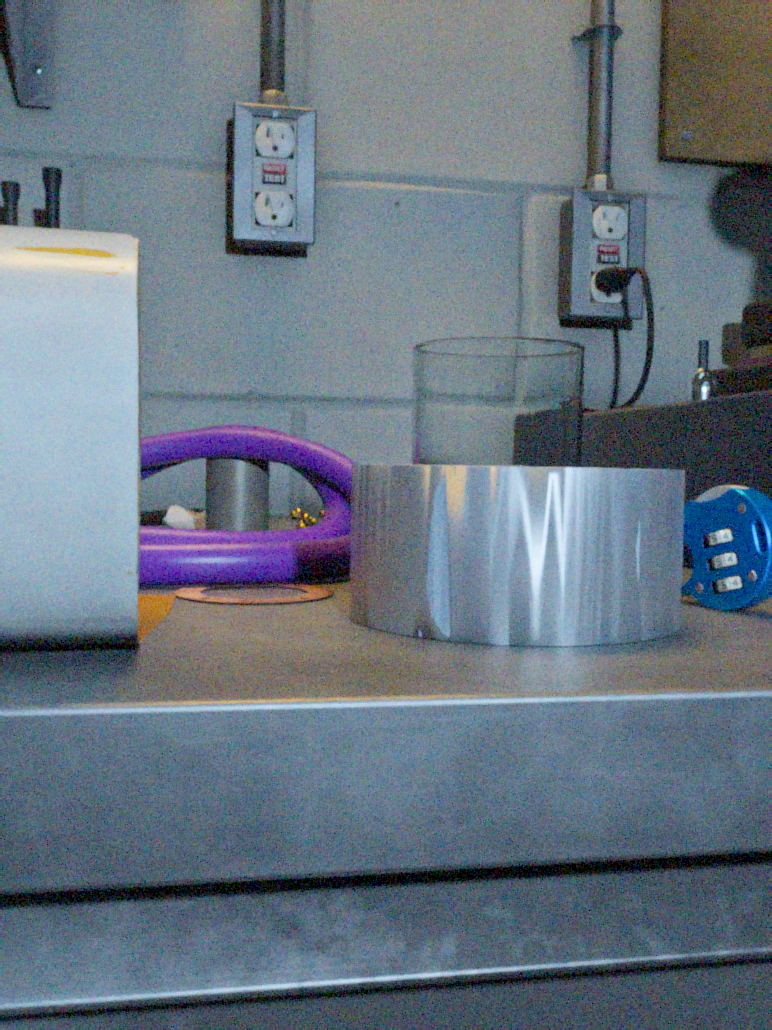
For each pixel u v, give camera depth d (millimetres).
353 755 207
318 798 206
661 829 220
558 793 215
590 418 757
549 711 214
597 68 909
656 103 949
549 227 937
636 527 277
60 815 197
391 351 916
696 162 952
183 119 875
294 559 391
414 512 280
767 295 979
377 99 903
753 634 295
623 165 947
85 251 229
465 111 917
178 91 873
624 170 947
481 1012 247
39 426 208
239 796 203
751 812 224
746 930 236
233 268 888
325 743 206
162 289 878
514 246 933
